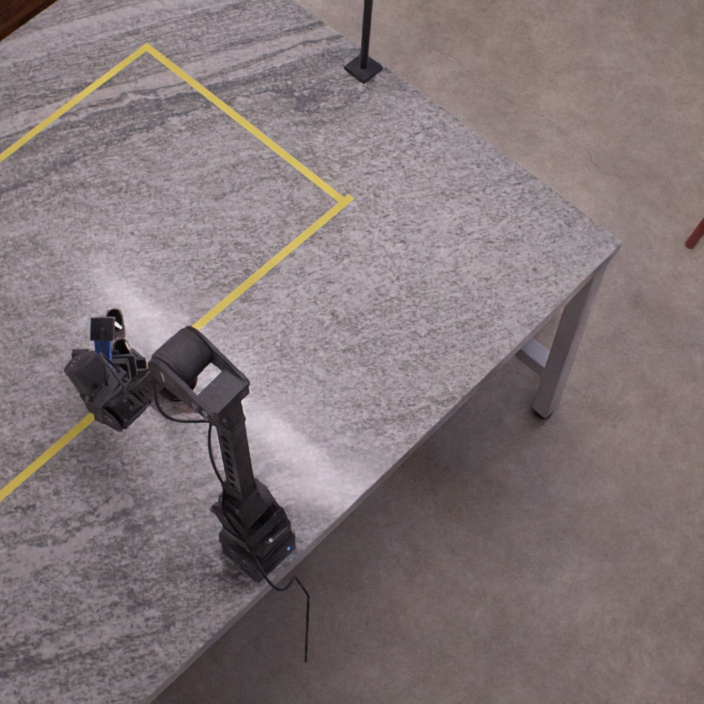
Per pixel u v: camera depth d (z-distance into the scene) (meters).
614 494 3.586
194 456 2.752
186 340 2.228
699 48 4.290
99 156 3.069
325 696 3.313
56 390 2.804
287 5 3.292
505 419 3.671
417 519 3.533
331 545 3.492
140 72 3.182
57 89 3.152
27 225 2.980
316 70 3.203
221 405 2.216
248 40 3.237
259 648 3.361
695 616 3.440
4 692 2.514
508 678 3.351
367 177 3.071
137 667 2.551
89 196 3.020
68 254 2.951
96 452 2.746
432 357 2.875
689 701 3.337
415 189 3.062
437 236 3.009
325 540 3.497
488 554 3.498
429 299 2.937
